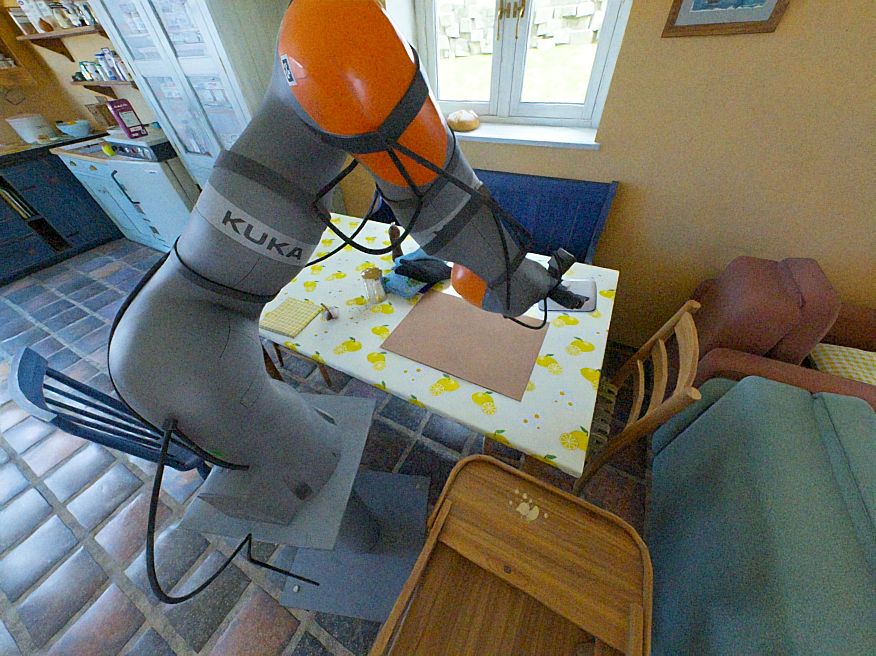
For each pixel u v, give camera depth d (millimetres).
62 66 2762
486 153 1555
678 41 1038
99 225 3194
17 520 1369
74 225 3042
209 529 603
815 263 1035
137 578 1195
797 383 976
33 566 1242
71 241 3056
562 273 667
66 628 1104
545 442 716
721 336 1101
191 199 2176
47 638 1086
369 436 1562
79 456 1571
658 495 1099
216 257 349
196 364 368
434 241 458
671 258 1471
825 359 1150
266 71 1508
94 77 2324
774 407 768
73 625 1107
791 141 1063
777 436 717
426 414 1636
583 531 598
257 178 326
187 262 370
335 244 1447
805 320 959
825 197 1111
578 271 1188
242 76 1425
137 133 1965
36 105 2977
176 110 1875
